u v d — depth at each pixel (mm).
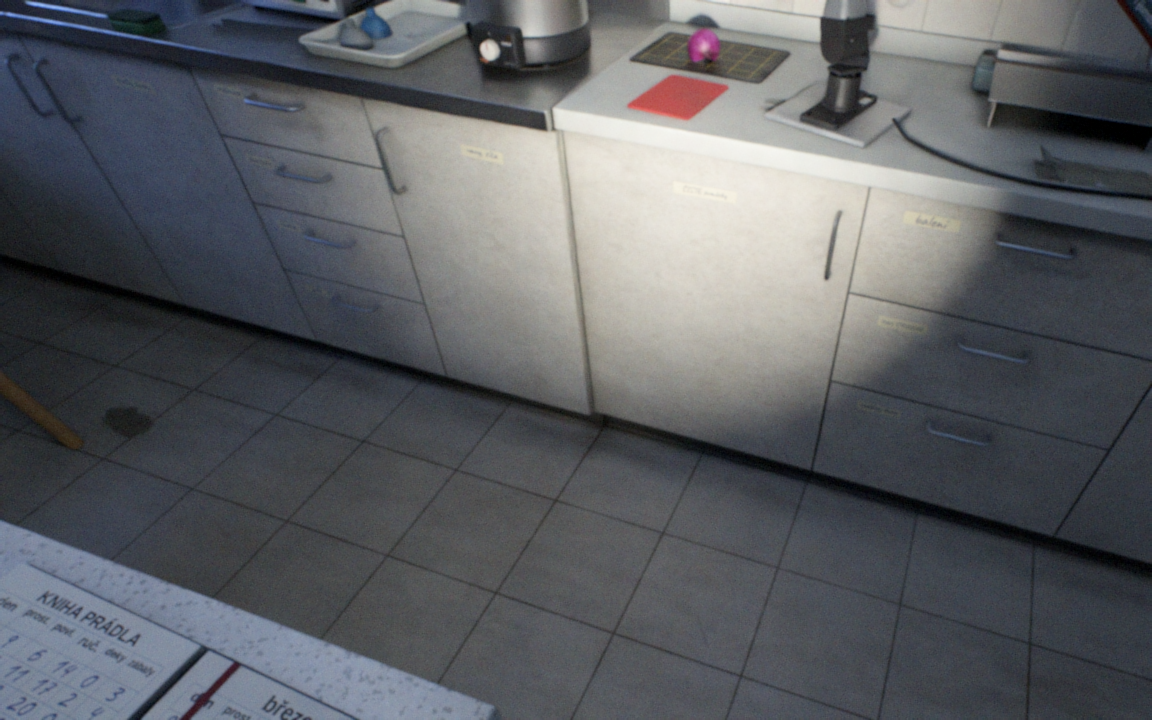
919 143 1240
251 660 567
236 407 2014
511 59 1383
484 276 1668
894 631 1603
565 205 1463
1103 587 1706
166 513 1749
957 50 1543
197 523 1732
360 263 1777
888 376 1512
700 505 1833
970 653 1572
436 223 1602
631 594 1644
